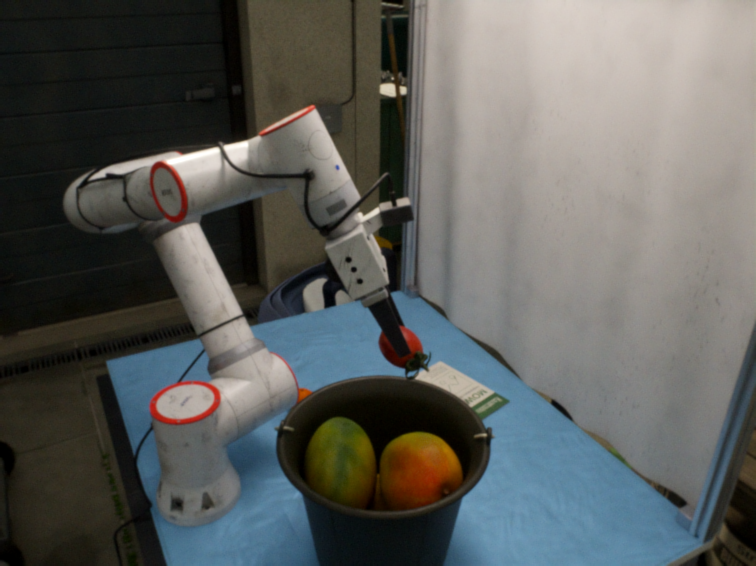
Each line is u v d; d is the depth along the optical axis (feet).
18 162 9.170
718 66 3.198
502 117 4.745
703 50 3.238
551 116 4.245
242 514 3.856
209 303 3.917
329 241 2.867
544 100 4.264
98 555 6.496
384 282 2.856
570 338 4.574
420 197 5.908
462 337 5.625
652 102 3.593
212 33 9.708
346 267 2.826
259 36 9.502
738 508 4.157
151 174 2.780
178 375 5.081
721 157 3.295
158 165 2.712
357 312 5.983
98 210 3.313
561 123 4.192
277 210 10.769
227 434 3.730
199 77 9.872
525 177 4.584
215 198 2.775
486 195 5.098
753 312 3.287
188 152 10.248
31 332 10.154
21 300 9.944
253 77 9.700
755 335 3.153
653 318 3.858
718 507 3.629
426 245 6.022
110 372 5.105
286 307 8.597
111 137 9.620
